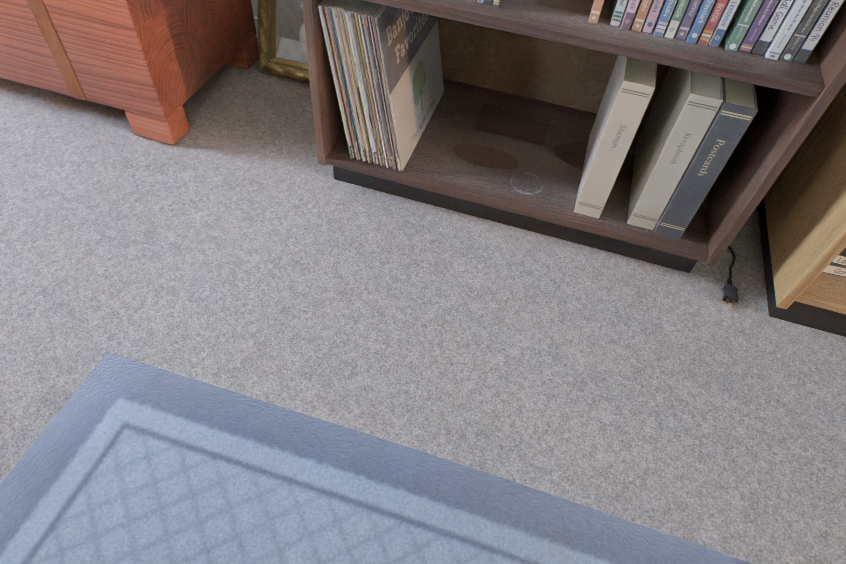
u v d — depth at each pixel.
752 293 1.129
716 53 0.838
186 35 1.235
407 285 1.087
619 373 0.992
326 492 0.825
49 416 0.878
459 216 1.216
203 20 1.276
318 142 1.157
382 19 0.968
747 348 1.044
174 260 1.090
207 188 1.221
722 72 0.824
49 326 0.980
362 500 0.821
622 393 0.967
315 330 1.009
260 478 0.832
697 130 0.935
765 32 0.818
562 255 1.162
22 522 0.774
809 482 0.888
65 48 1.179
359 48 0.994
